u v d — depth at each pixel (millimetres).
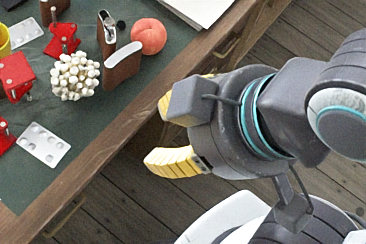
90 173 951
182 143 1845
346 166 1902
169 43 1153
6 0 1126
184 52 1147
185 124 367
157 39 1072
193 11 1193
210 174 1795
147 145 1646
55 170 942
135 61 1021
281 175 378
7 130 918
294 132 306
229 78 357
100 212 1653
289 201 378
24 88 948
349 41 283
